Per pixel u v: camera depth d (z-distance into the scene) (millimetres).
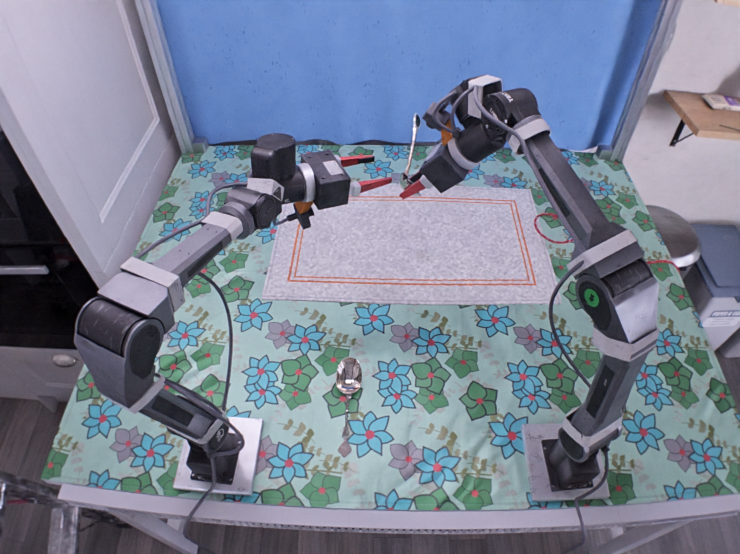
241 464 818
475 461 834
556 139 1444
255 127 1465
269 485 808
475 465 829
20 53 778
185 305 1068
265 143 699
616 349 560
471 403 909
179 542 1311
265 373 955
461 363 967
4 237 1010
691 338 994
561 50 1228
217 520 789
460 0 1143
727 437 838
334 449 852
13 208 943
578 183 581
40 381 1576
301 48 1261
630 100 1288
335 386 936
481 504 784
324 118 1428
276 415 896
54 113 903
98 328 487
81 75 989
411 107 1384
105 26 1070
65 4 898
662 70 1343
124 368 481
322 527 782
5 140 810
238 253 1173
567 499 775
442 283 1100
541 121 598
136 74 1253
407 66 1283
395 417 893
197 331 1022
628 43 1199
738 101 1367
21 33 774
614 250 547
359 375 939
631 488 789
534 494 778
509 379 942
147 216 1341
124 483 802
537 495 776
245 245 1191
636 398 905
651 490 783
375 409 904
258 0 1150
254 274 1128
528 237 1196
